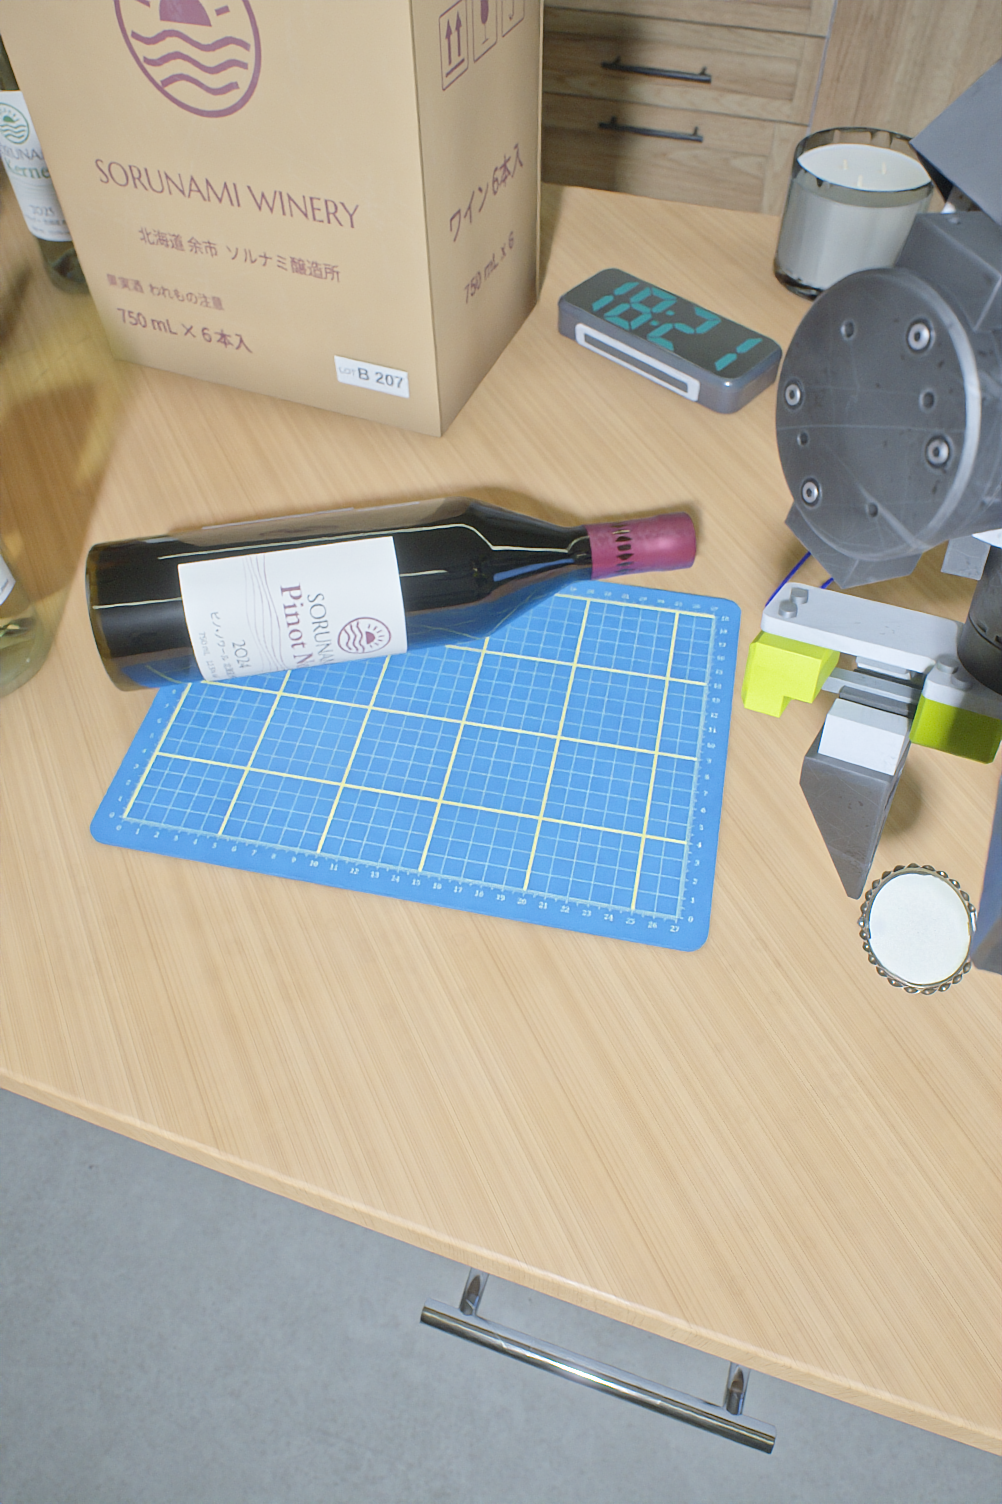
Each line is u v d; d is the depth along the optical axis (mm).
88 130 589
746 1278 378
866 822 312
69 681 555
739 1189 396
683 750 515
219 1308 1154
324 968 455
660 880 473
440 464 654
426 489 640
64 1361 1124
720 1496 1040
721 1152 405
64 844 495
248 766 515
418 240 563
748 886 473
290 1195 426
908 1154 402
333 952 459
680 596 577
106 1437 1081
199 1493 1051
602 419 678
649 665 548
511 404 689
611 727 524
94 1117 438
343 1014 442
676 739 519
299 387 684
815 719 529
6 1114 1287
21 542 621
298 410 691
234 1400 1100
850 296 197
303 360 664
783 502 626
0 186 897
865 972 447
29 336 753
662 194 2061
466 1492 1047
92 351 739
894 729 294
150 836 493
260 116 541
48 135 603
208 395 704
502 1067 427
